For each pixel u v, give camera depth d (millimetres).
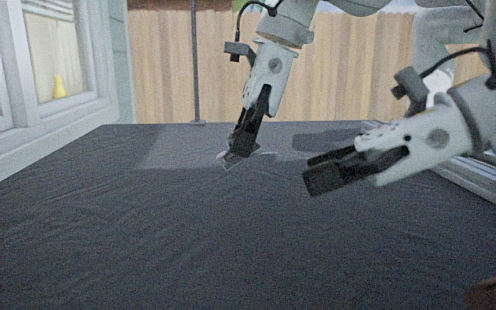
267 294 349
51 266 398
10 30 920
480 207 547
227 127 1194
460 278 372
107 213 534
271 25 471
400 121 362
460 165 635
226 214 528
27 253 425
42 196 602
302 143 964
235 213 532
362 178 330
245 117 500
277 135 1066
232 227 488
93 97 1643
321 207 551
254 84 473
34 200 586
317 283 365
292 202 571
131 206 559
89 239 458
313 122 1277
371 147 340
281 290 355
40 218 519
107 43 1711
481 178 584
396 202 568
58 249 434
